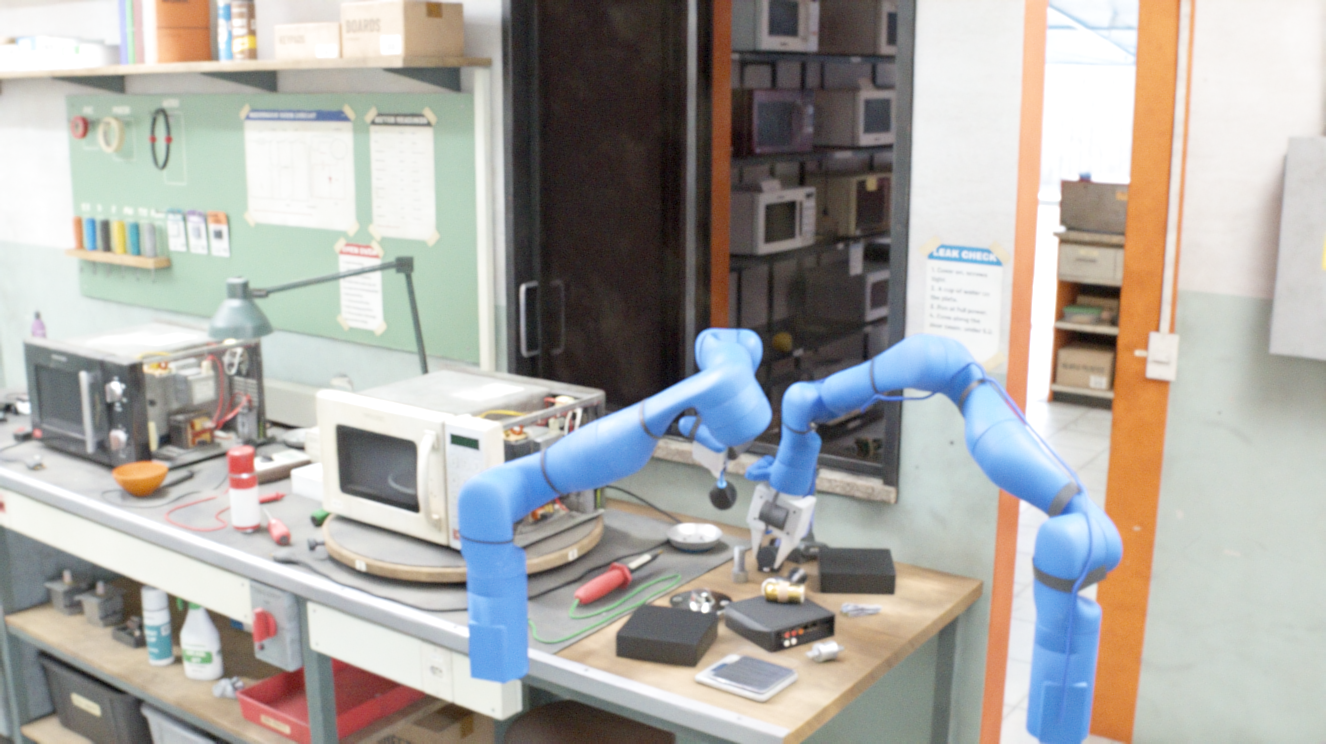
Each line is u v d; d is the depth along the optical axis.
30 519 3.087
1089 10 8.057
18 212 4.250
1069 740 1.874
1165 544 3.523
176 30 3.328
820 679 2.098
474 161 3.028
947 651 2.508
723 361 2.033
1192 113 3.281
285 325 3.516
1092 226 7.271
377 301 3.292
